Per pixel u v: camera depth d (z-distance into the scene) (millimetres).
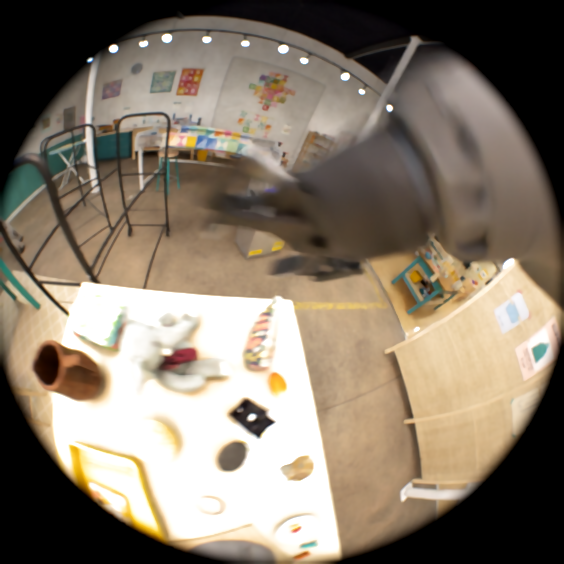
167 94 2010
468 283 3279
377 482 618
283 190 88
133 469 129
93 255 1109
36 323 442
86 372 181
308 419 375
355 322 1751
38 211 831
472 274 4614
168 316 376
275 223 106
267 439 312
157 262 1385
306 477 244
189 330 281
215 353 422
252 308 552
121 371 284
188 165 3008
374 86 2258
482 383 521
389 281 2612
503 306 513
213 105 2653
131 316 245
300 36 1205
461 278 1697
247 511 148
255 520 127
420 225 51
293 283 1803
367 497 506
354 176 57
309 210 97
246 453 257
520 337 317
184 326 272
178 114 2580
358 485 612
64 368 119
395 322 1998
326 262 179
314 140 3720
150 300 437
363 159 52
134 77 1166
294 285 1790
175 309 455
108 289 389
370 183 54
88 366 173
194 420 292
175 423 268
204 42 1061
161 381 260
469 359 711
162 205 1904
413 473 631
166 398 299
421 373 1116
